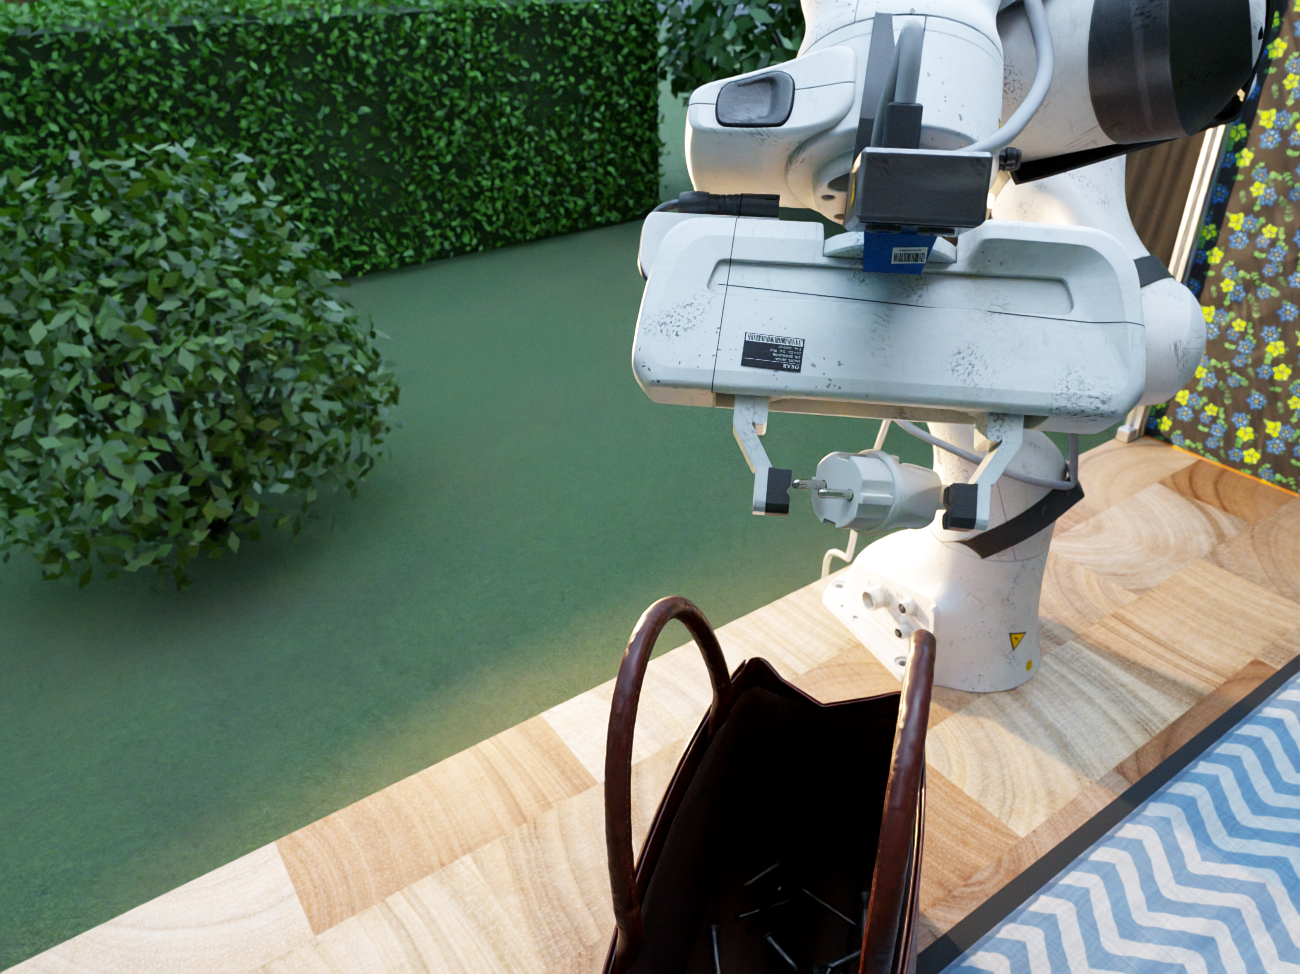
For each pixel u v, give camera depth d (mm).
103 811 1711
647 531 2484
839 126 364
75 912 1533
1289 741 821
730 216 397
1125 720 847
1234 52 393
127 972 656
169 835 1663
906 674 384
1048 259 364
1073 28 406
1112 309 359
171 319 2023
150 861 1616
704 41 4571
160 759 1818
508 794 786
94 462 1915
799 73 371
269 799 1729
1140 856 722
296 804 1718
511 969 653
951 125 356
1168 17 383
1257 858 719
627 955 409
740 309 377
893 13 361
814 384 370
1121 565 1053
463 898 702
